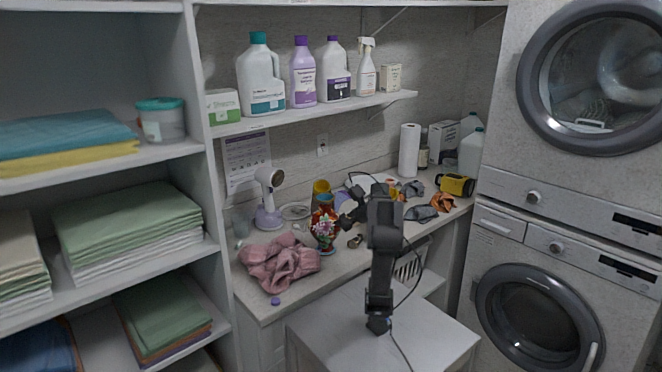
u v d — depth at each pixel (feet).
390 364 3.290
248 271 4.413
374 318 3.518
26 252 2.943
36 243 3.170
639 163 4.027
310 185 6.069
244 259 4.282
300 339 3.550
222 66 4.606
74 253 3.103
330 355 3.375
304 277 4.309
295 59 4.623
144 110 3.161
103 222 3.438
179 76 3.390
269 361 4.056
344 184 6.583
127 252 3.380
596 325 4.748
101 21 3.684
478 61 7.835
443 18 7.018
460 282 6.864
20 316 2.944
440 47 7.224
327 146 6.094
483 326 5.958
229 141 4.936
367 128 6.602
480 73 7.870
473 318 6.263
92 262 3.192
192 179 3.905
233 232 5.192
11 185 2.593
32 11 3.359
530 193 4.886
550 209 4.817
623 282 4.428
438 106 7.776
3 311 2.888
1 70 3.348
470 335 3.584
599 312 4.738
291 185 5.881
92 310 4.470
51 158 2.784
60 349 3.507
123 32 3.823
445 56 7.411
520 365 5.635
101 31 3.707
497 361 6.132
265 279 4.139
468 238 6.516
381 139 6.935
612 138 4.026
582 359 4.907
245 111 4.442
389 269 3.144
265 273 4.122
